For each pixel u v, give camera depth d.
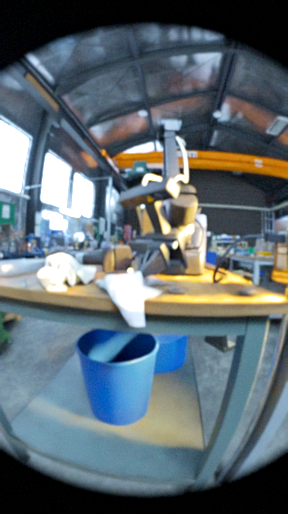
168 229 0.383
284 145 8.050
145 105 6.729
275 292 3.691
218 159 9.151
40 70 3.419
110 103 6.362
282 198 12.379
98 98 5.876
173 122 0.592
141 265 0.351
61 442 0.447
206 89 6.369
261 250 5.460
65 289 0.314
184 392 0.784
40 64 3.226
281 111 5.956
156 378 0.903
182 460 0.407
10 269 0.421
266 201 14.241
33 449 0.383
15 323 1.901
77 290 0.316
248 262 2.161
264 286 2.607
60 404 0.649
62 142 5.981
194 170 15.185
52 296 0.296
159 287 0.362
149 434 0.536
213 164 9.494
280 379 0.339
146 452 0.449
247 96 6.127
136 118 7.632
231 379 0.306
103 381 0.540
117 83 5.302
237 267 5.536
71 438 0.477
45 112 4.582
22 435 0.424
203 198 15.277
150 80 5.483
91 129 7.607
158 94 6.407
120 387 0.543
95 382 0.552
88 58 3.762
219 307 0.264
